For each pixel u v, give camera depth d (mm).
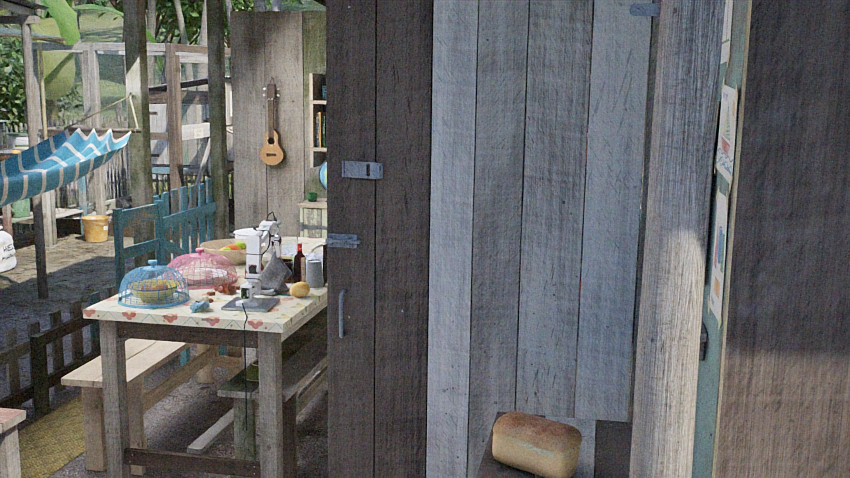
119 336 3428
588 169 2174
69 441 4062
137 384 3664
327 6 2230
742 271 1480
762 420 1516
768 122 1432
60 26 8732
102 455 3750
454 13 2172
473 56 2181
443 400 2352
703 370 1764
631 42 2103
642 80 2113
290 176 6290
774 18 1403
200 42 30347
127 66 5155
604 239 2196
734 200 1469
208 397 4649
